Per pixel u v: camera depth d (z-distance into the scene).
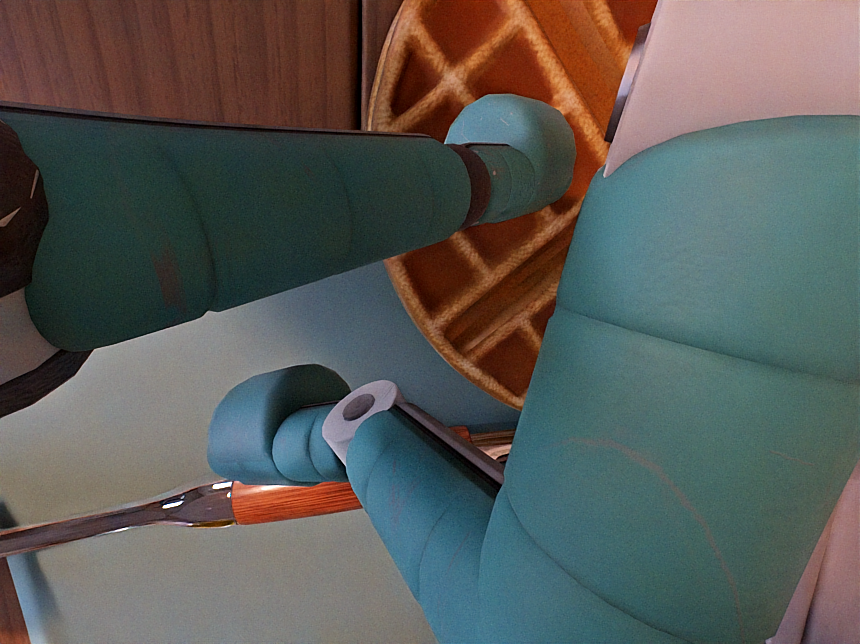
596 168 0.107
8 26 0.123
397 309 0.153
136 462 0.165
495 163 0.053
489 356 0.120
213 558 0.182
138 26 0.124
